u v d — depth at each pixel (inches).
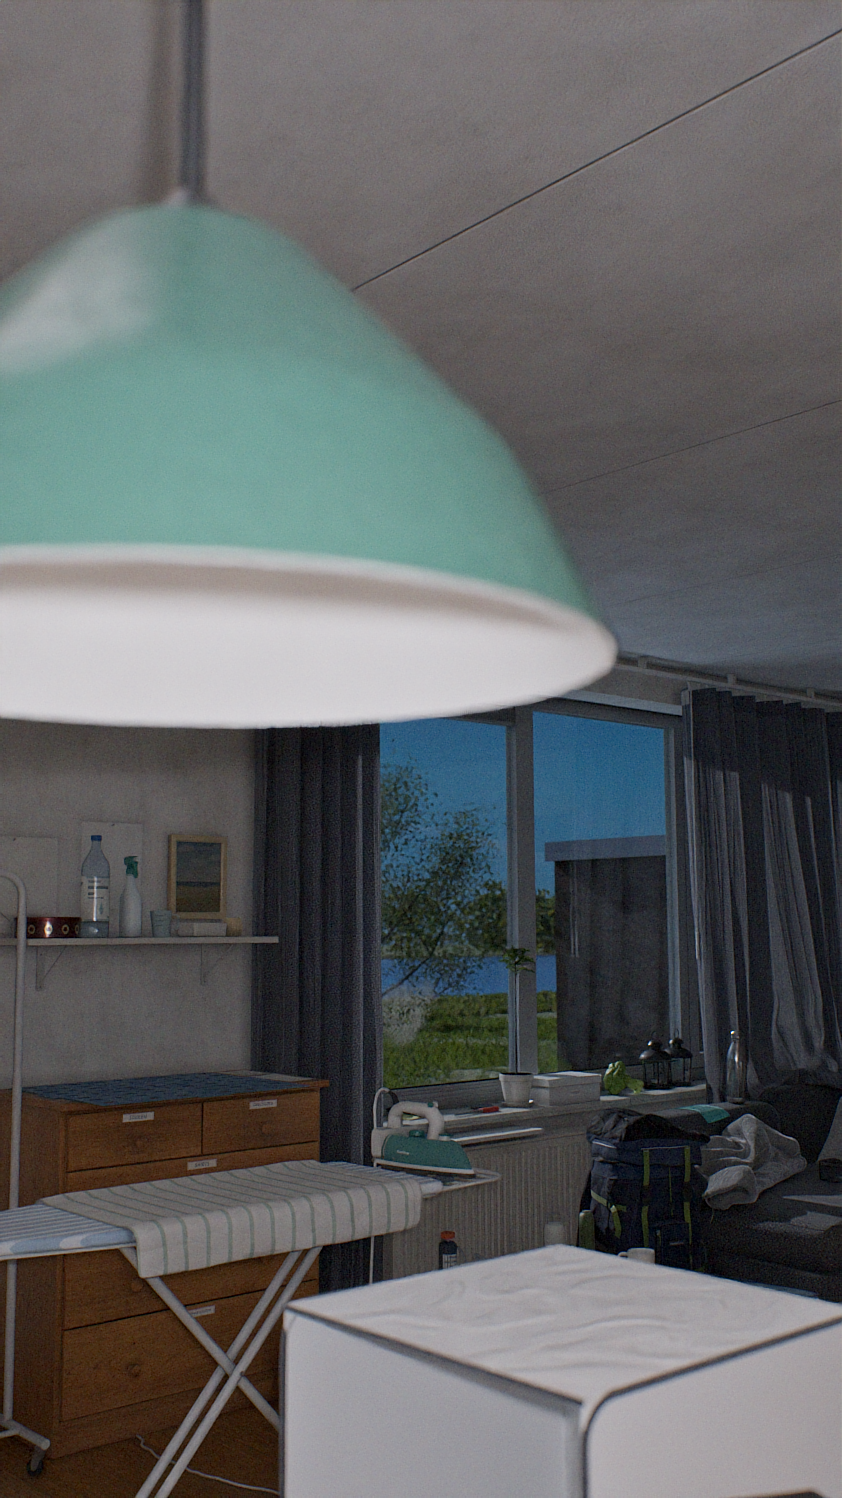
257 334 18.40
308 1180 122.42
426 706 27.81
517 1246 217.58
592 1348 44.04
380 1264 197.53
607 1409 39.81
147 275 19.32
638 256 101.83
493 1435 55.04
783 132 86.02
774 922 270.65
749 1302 49.37
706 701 261.57
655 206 94.78
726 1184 206.25
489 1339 45.06
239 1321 169.08
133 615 28.03
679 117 84.38
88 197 93.29
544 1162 222.79
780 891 271.78
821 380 125.10
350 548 16.65
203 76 23.57
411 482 17.83
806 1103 252.86
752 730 268.97
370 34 76.42
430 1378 53.25
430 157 88.63
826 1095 257.07
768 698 283.17
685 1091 252.90
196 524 16.19
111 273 19.42
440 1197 208.28
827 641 239.61
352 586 27.67
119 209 94.86
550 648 24.76
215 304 18.80
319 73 79.88
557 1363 42.54
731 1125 229.85
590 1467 39.17
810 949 269.11
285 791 196.50
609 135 86.26
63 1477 148.76
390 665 27.91
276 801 198.77
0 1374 163.33
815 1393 46.19
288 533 16.44
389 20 75.24
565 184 91.92
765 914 264.52
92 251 20.20
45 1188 158.78
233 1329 168.44
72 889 180.13
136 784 187.56
